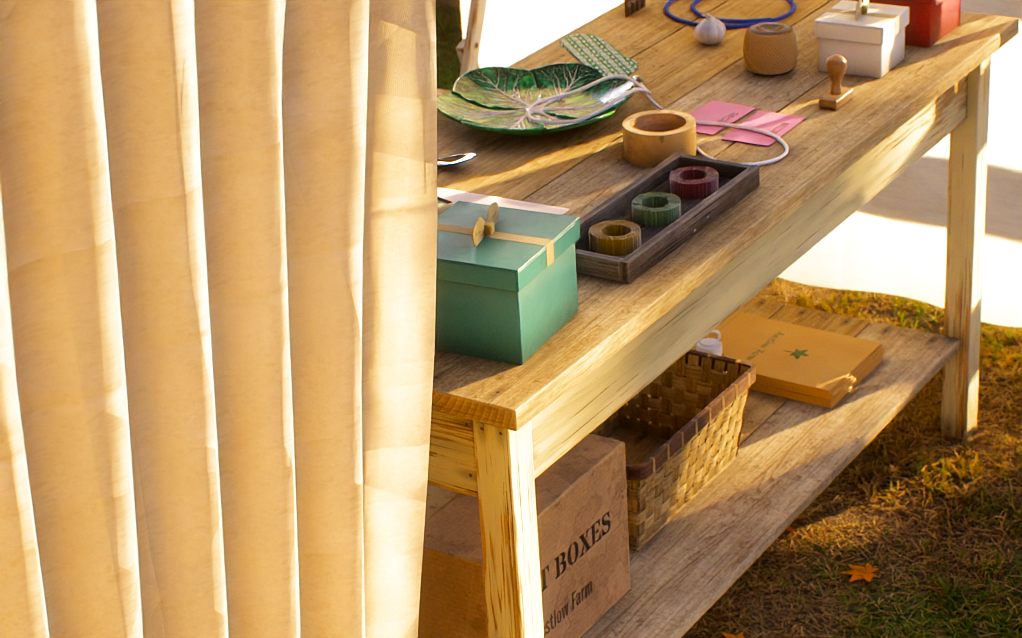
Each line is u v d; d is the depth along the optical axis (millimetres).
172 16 1659
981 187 3645
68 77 1579
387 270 2012
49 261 1624
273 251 1819
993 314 4172
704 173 2929
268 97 1776
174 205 1710
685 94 3311
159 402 1767
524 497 2521
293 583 1927
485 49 4602
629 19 3662
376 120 1966
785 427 3498
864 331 3800
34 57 1567
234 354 1842
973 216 3645
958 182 3635
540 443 2569
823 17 3339
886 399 3565
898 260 4246
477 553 2741
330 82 1860
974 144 3591
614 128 3190
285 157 1860
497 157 3110
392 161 1982
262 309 1832
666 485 3195
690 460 3251
